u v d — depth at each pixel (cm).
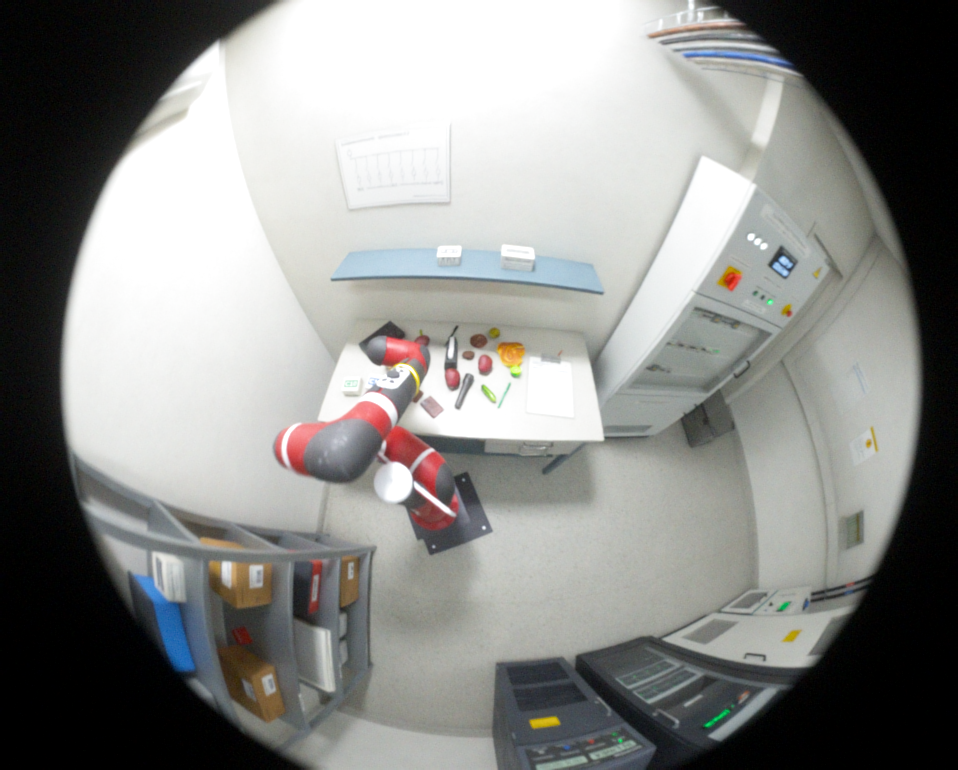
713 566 129.9
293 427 38.2
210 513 51.2
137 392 24.2
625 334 119.8
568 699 52.1
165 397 37.5
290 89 29.2
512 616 122.2
